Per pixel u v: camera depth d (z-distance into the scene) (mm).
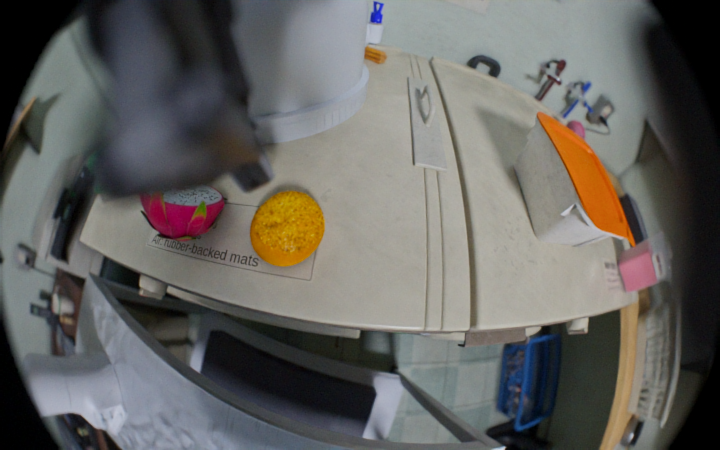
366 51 363
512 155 301
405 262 207
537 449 513
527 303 202
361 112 290
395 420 881
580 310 203
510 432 799
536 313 198
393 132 278
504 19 285
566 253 238
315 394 661
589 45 197
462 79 400
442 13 331
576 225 169
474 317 199
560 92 416
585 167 184
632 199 390
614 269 244
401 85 339
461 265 212
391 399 759
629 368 215
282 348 801
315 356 818
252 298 178
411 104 303
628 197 390
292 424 231
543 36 274
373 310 187
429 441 826
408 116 298
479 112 340
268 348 792
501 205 251
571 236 199
